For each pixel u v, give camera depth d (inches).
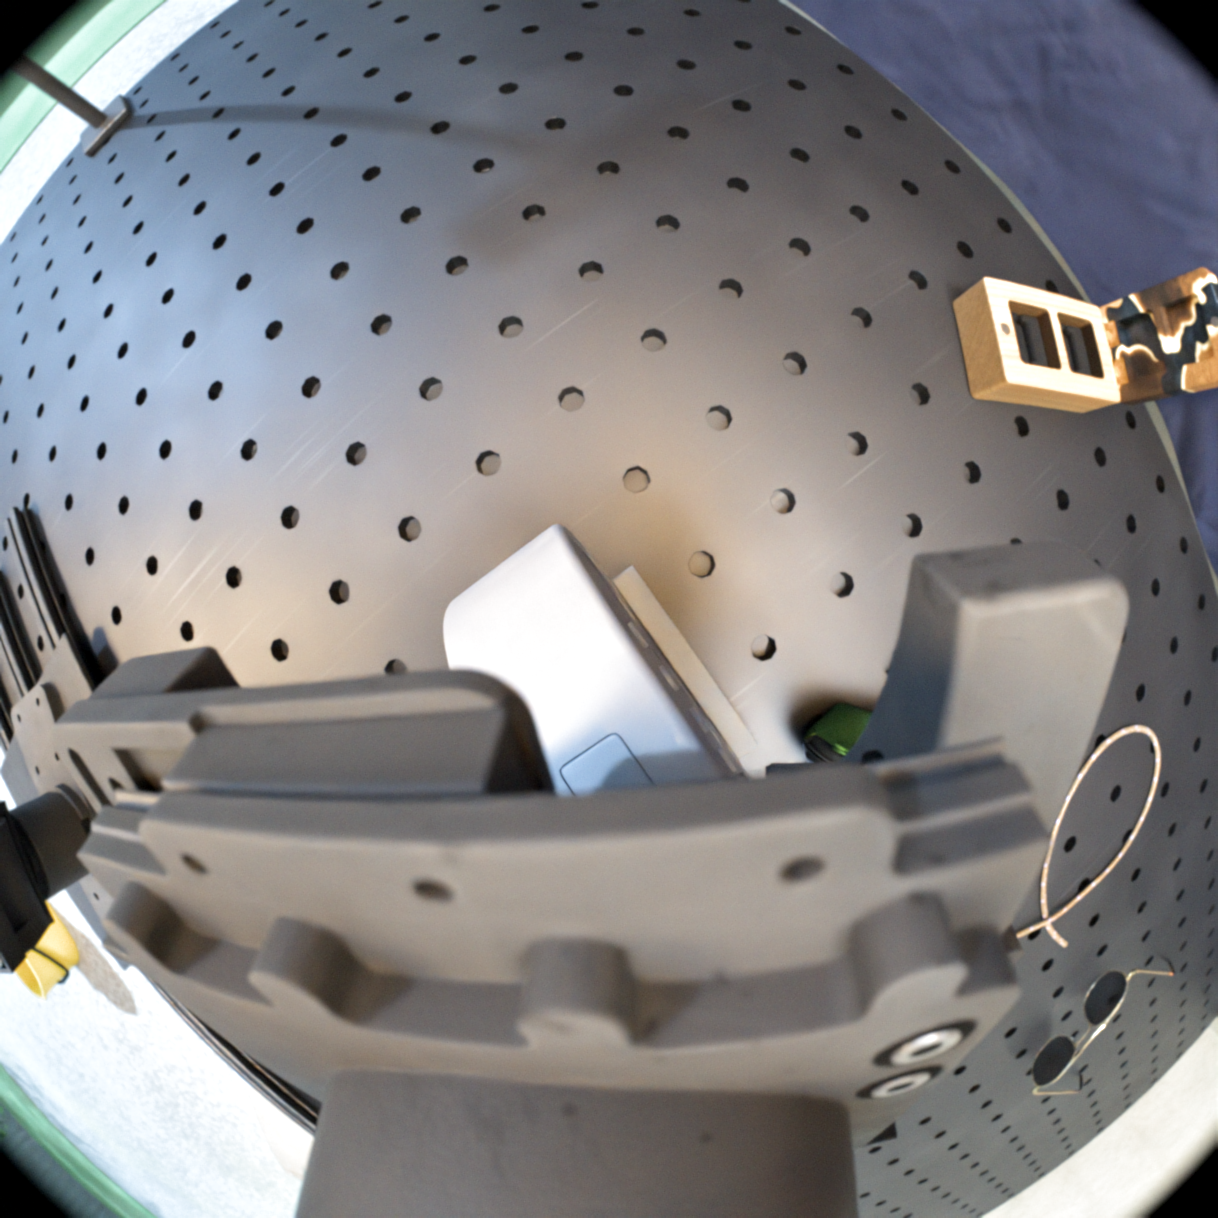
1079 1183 20.93
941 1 5.99
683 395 10.82
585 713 5.28
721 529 11.01
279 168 10.47
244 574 11.33
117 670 2.23
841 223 10.36
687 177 10.37
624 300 10.68
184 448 11.13
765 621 11.13
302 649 11.42
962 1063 12.07
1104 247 8.49
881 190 10.22
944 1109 12.29
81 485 11.28
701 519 11.01
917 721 2.03
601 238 10.57
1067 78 5.38
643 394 10.84
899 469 10.80
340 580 11.47
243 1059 12.13
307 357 10.91
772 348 10.68
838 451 10.82
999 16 5.19
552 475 11.01
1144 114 4.36
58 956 41.11
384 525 11.17
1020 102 7.16
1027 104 7.04
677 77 10.08
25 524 11.10
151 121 10.19
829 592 11.05
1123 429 10.46
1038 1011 11.88
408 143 10.40
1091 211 8.05
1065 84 5.59
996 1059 12.07
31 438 11.21
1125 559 10.75
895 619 11.06
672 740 5.09
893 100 9.88
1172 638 11.09
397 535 11.18
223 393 11.01
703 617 11.15
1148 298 7.24
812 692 11.22
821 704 11.23
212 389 11.14
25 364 11.02
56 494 11.33
